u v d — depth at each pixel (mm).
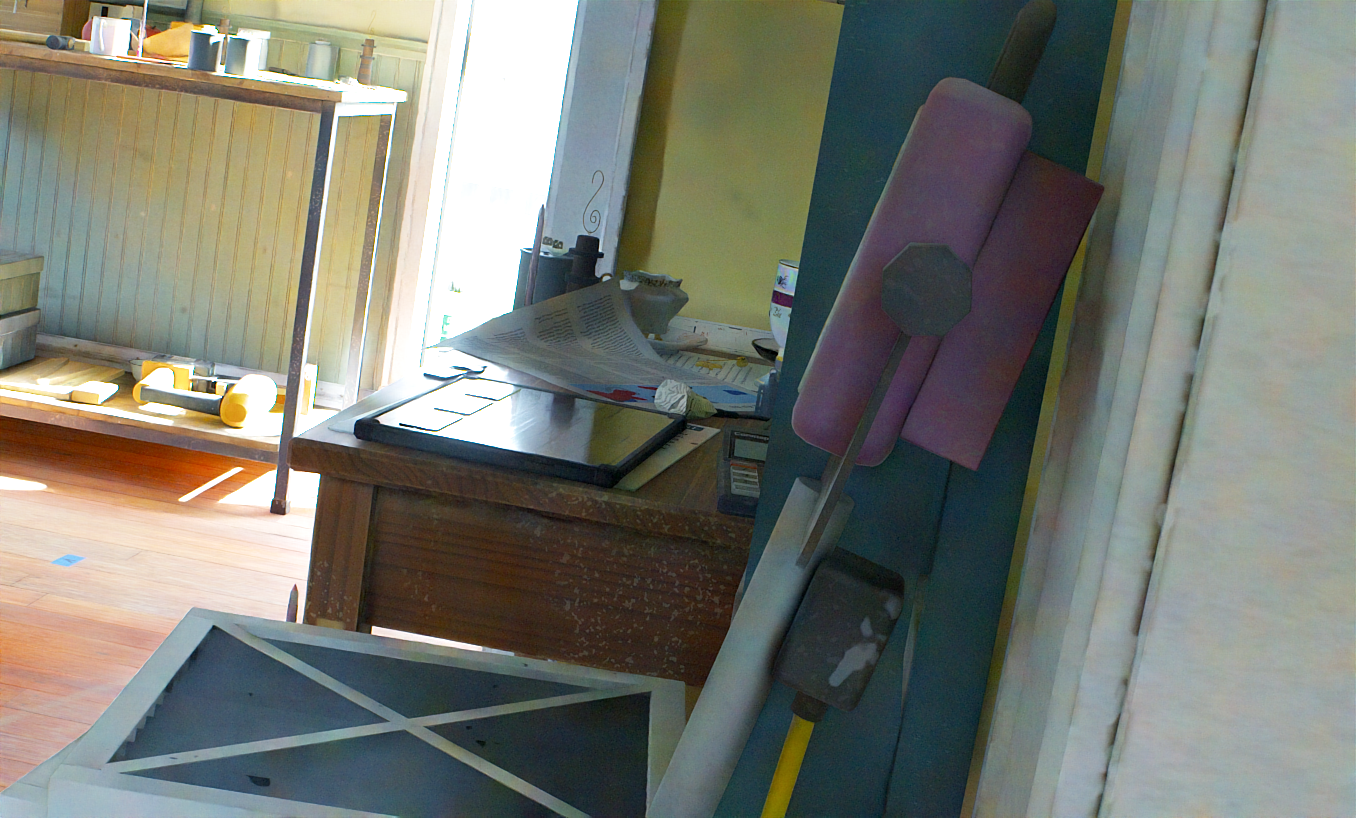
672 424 1522
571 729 1126
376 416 1369
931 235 606
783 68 2227
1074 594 565
